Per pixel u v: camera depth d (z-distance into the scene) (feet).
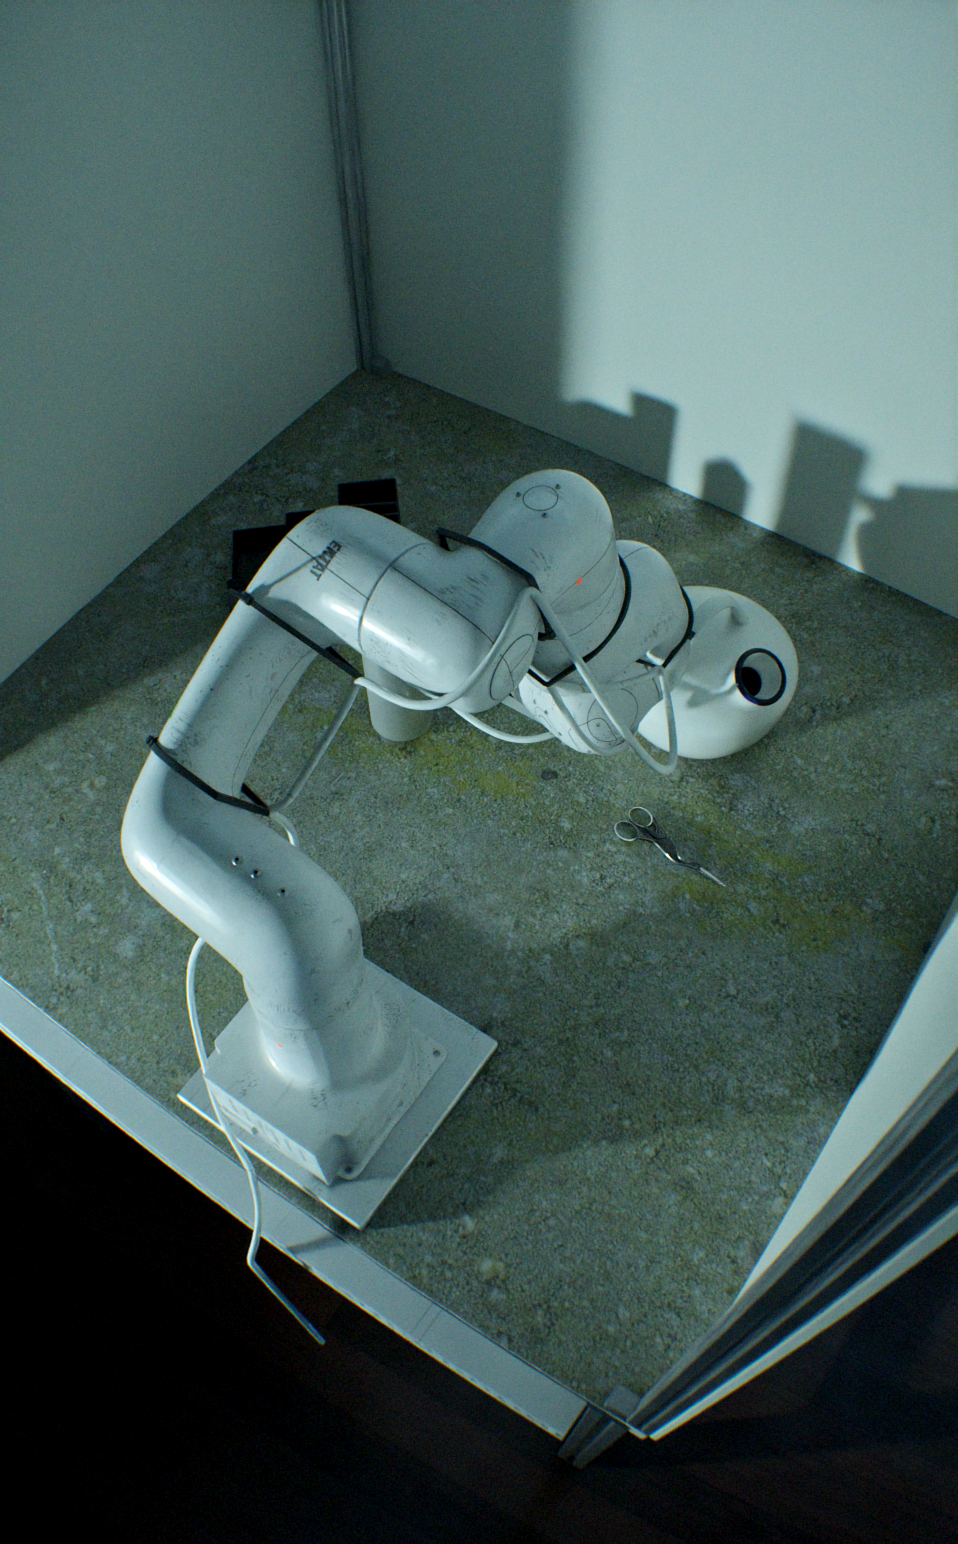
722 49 2.955
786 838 3.476
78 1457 4.768
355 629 2.356
